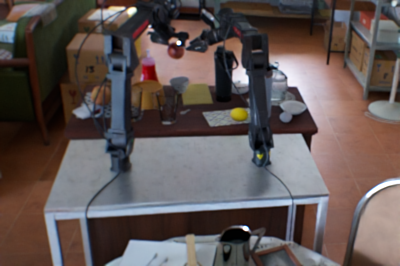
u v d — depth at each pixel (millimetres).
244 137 1981
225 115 2138
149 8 1713
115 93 1607
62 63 3783
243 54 1719
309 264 1498
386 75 4645
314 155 3640
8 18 4294
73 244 2587
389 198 1512
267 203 1642
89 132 1920
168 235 2220
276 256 1503
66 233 2658
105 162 1730
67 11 3899
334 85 4935
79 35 3730
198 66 5092
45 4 3536
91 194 1558
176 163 1764
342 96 4696
